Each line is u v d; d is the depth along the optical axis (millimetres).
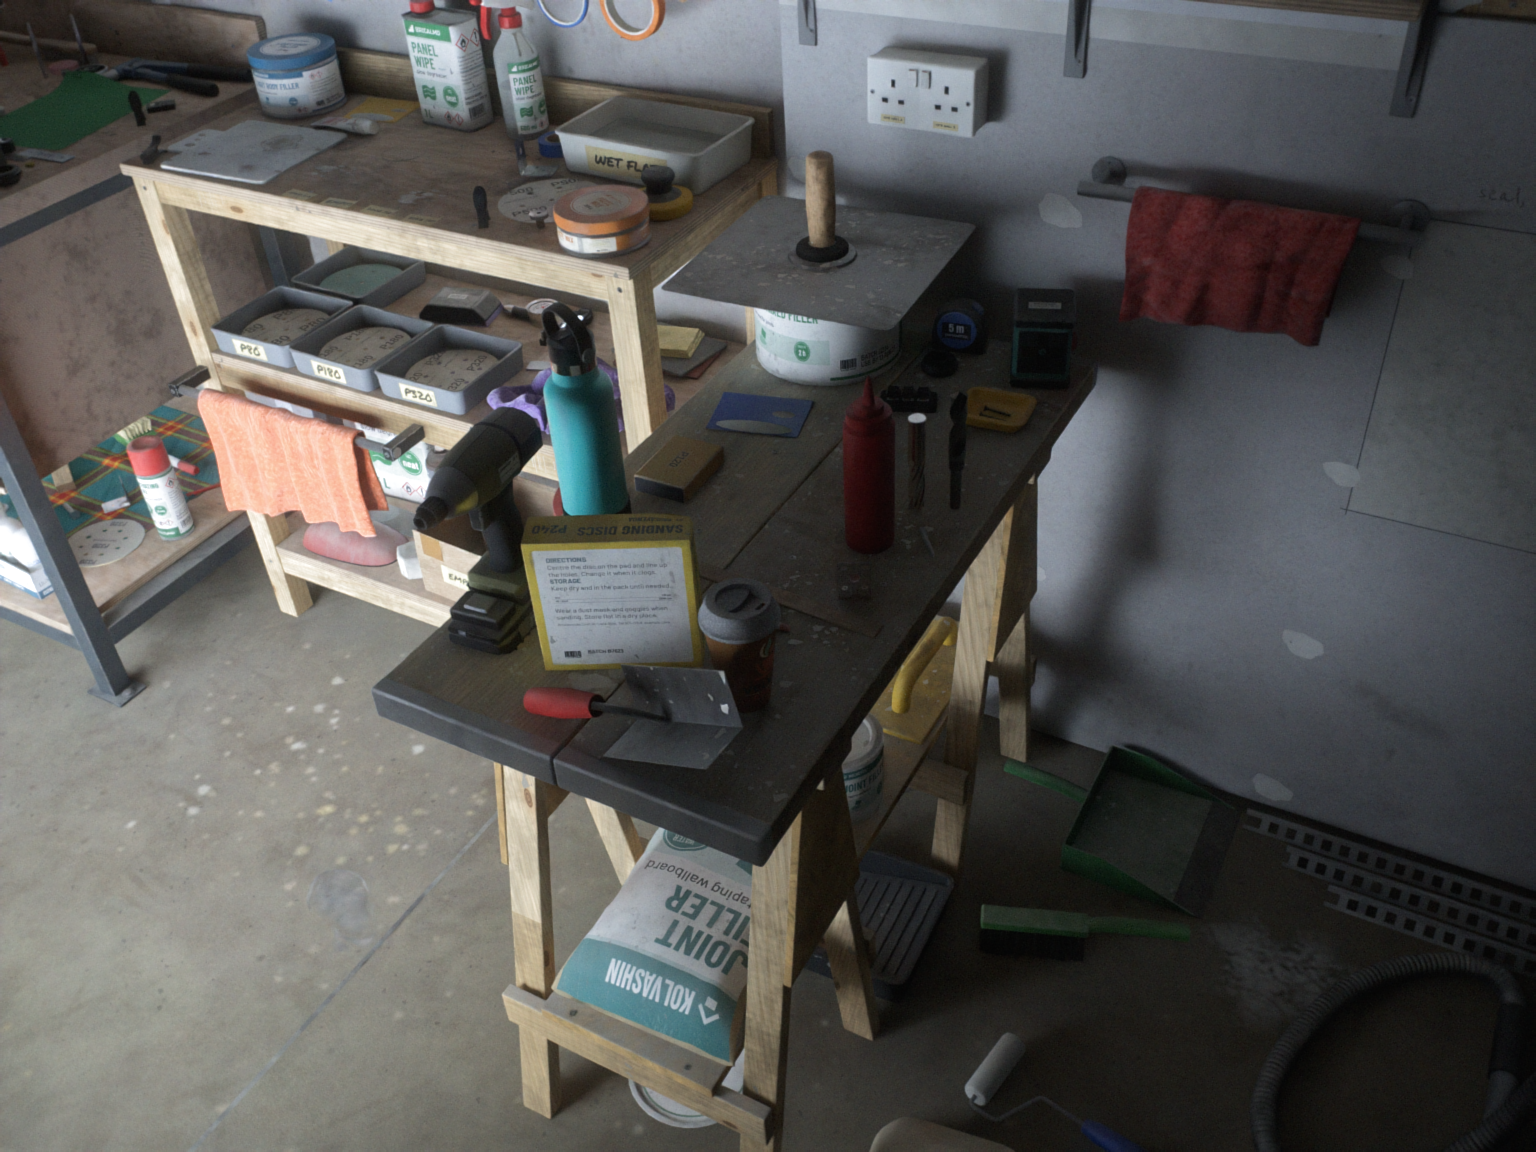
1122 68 1647
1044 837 2164
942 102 1731
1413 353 1668
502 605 1427
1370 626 1907
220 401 2269
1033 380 1791
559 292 2409
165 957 2070
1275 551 1914
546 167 2043
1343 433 1769
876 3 1749
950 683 2080
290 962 2051
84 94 2416
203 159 2132
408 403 2173
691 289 1734
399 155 2117
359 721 2451
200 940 2091
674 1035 1623
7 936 2116
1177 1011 1910
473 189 1997
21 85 2479
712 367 2213
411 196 1987
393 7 2234
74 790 2353
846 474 1491
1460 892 2041
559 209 1802
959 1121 1799
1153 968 1966
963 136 1743
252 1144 1825
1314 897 2048
